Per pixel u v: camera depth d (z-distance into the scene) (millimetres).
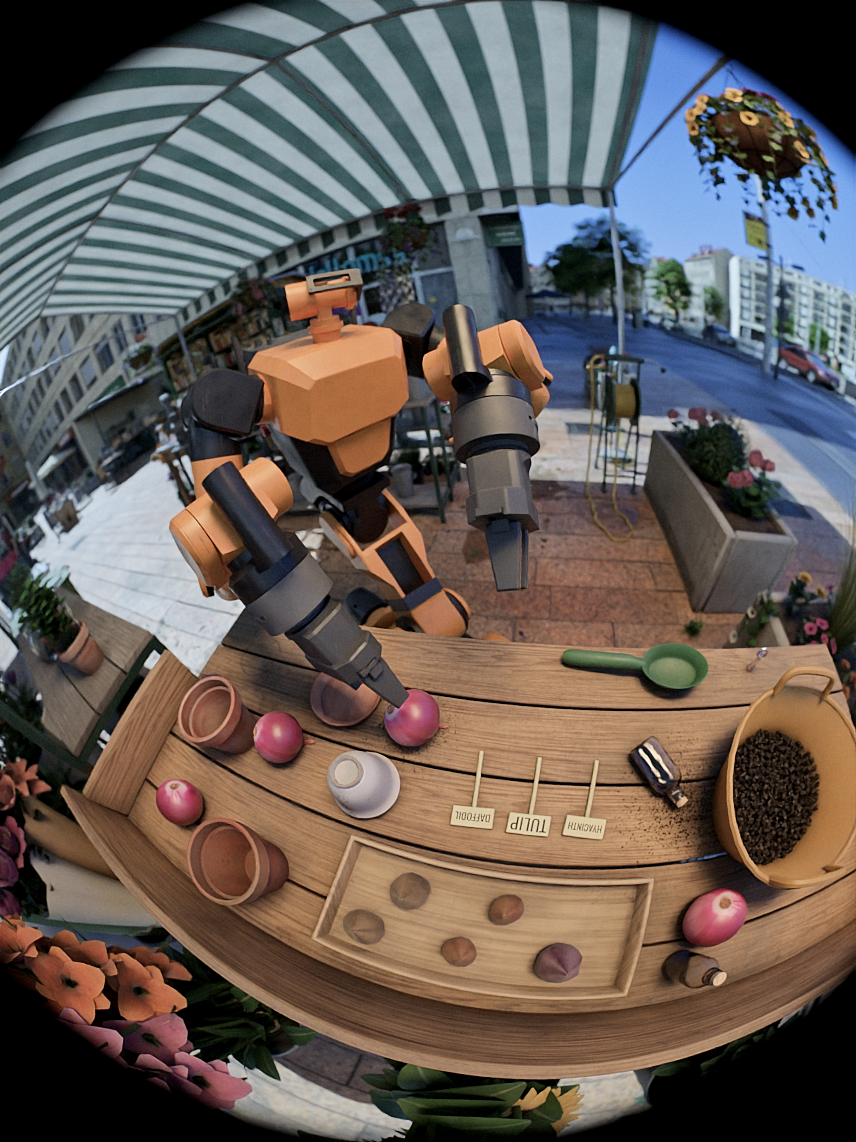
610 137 582
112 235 748
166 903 155
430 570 807
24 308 625
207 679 421
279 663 549
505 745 390
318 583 313
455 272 6767
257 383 431
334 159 915
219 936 150
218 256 1644
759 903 110
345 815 344
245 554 280
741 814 205
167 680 460
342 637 319
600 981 124
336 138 735
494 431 287
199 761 407
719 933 93
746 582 1095
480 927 214
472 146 878
